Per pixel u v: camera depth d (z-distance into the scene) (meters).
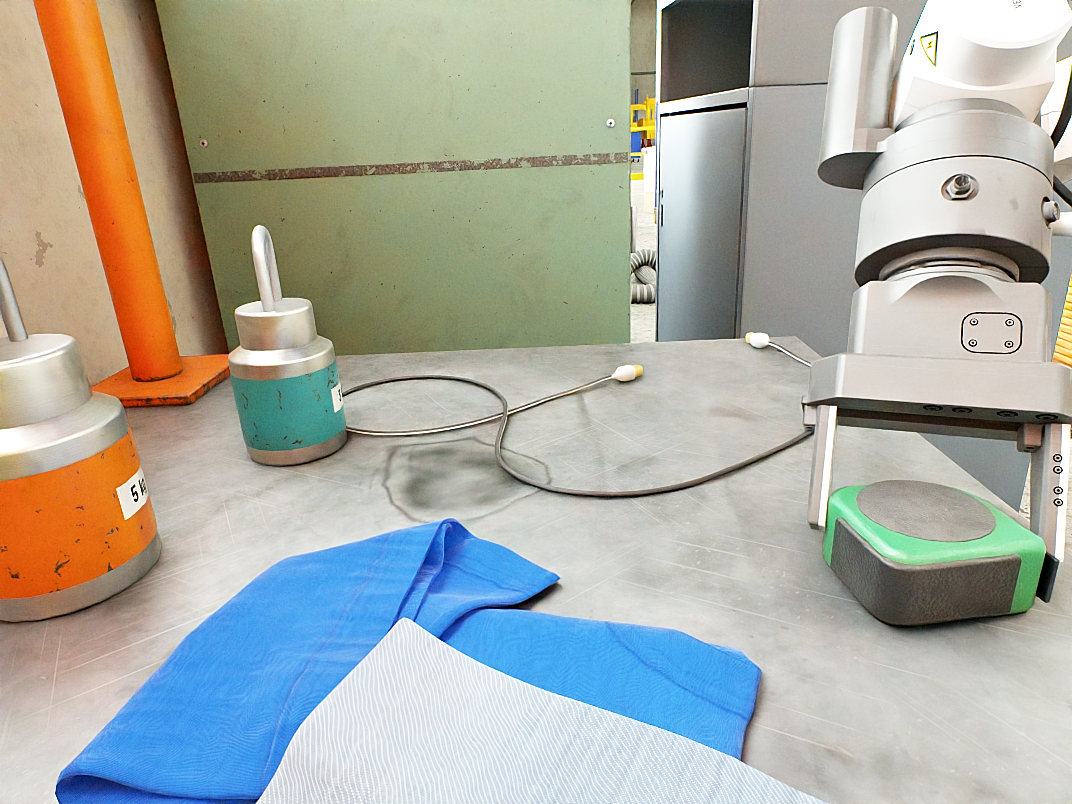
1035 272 0.348
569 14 0.816
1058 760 0.243
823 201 1.193
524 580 0.347
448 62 0.835
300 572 0.332
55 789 0.251
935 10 0.344
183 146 0.946
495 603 0.318
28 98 0.664
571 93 0.846
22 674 0.308
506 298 0.934
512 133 0.862
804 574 0.350
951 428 0.358
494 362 0.705
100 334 0.756
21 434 0.321
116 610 0.348
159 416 0.604
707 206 1.382
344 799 0.227
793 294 1.245
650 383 0.625
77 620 0.342
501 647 0.291
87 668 0.310
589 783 0.231
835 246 1.222
